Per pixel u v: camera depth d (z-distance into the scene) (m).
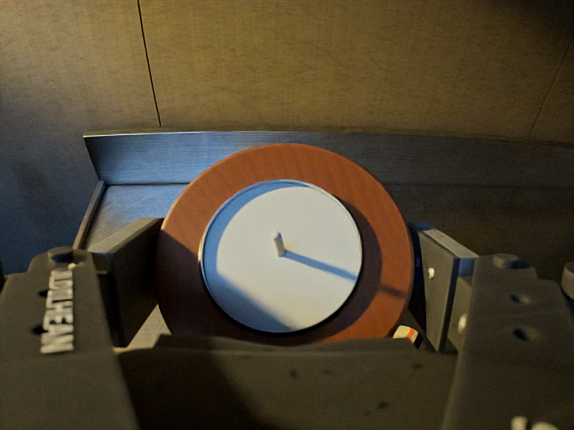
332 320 0.084
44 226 0.692
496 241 0.533
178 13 0.415
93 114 0.512
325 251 0.090
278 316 0.084
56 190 0.621
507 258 0.064
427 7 0.416
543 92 0.500
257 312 0.085
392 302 0.085
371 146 0.551
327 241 0.091
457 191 0.605
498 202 0.592
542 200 0.601
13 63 0.433
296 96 0.512
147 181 0.585
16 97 0.474
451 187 0.611
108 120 0.523
